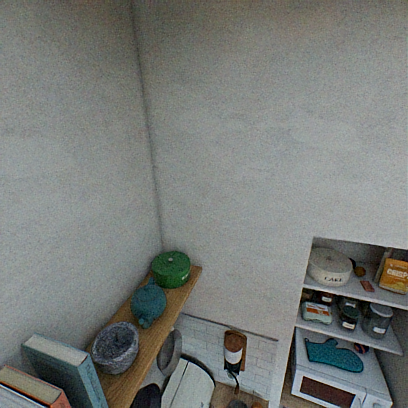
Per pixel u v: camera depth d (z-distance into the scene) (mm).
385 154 691
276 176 828
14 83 470
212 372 1471
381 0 569
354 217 795
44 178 547
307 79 678
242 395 1419
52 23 528
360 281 1185
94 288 746
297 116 727
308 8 616
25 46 482
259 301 1101
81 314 708
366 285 1152
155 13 742
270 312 1106
